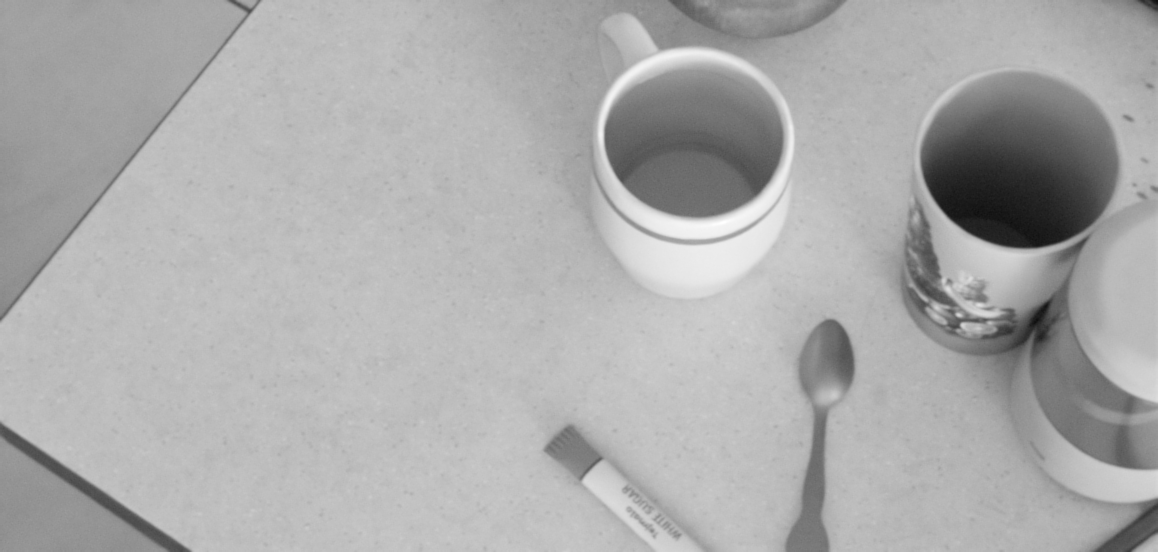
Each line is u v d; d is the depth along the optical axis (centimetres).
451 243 111.9
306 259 111.6
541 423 108.6
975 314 105.0
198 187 113.0
